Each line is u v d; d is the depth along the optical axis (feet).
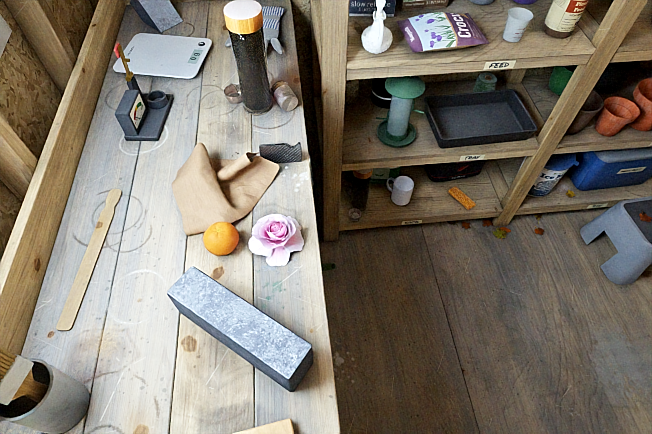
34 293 2.429
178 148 3.124
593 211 6.273
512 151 4.829
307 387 2.167
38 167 2.642
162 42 3.785
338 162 4.647
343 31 3.398
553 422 4.639
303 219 2.764
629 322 5.295
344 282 5.596
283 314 2.391
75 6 3.788
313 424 2.069
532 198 5.901
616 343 5.140
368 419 4.650
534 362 5.009
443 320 5.301
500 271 5.697
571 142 4.827
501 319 5.311
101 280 2.509
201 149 2.868
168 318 2.375
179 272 2.540
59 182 2.785
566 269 5.718
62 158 2.846
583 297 5.486
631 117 4.712
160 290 2.473
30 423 1.827
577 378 4.906
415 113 5.096
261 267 2.561
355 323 5.275
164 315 2.385
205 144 3.148
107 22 3.772
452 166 5.792
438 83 5.420
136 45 3.758
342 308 5.388
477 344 5.129
